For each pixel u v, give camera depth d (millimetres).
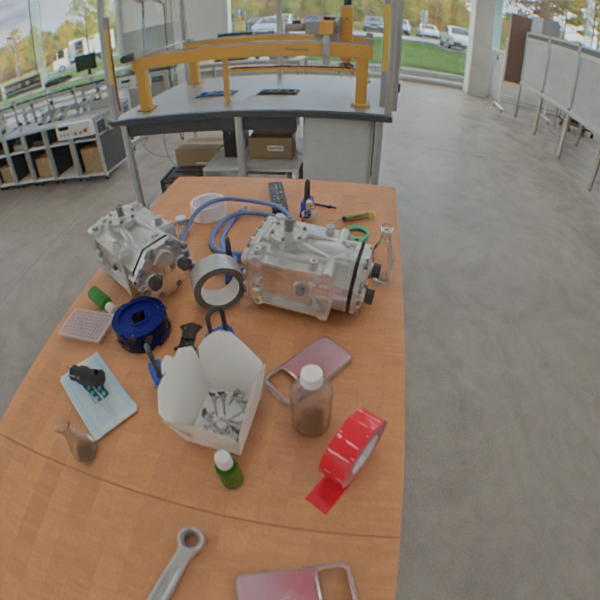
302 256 700
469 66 6656
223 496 504
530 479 1369
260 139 2466
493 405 1672
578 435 1497
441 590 1064
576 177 3932
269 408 620
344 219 1028
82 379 599
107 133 3339
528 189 3465
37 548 391
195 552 427
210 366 617
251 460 550
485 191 3334
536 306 2175
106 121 3256
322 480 527
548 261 2536
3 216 3216
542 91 4622
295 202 1120
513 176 3684
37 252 2639
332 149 2284
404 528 1272
